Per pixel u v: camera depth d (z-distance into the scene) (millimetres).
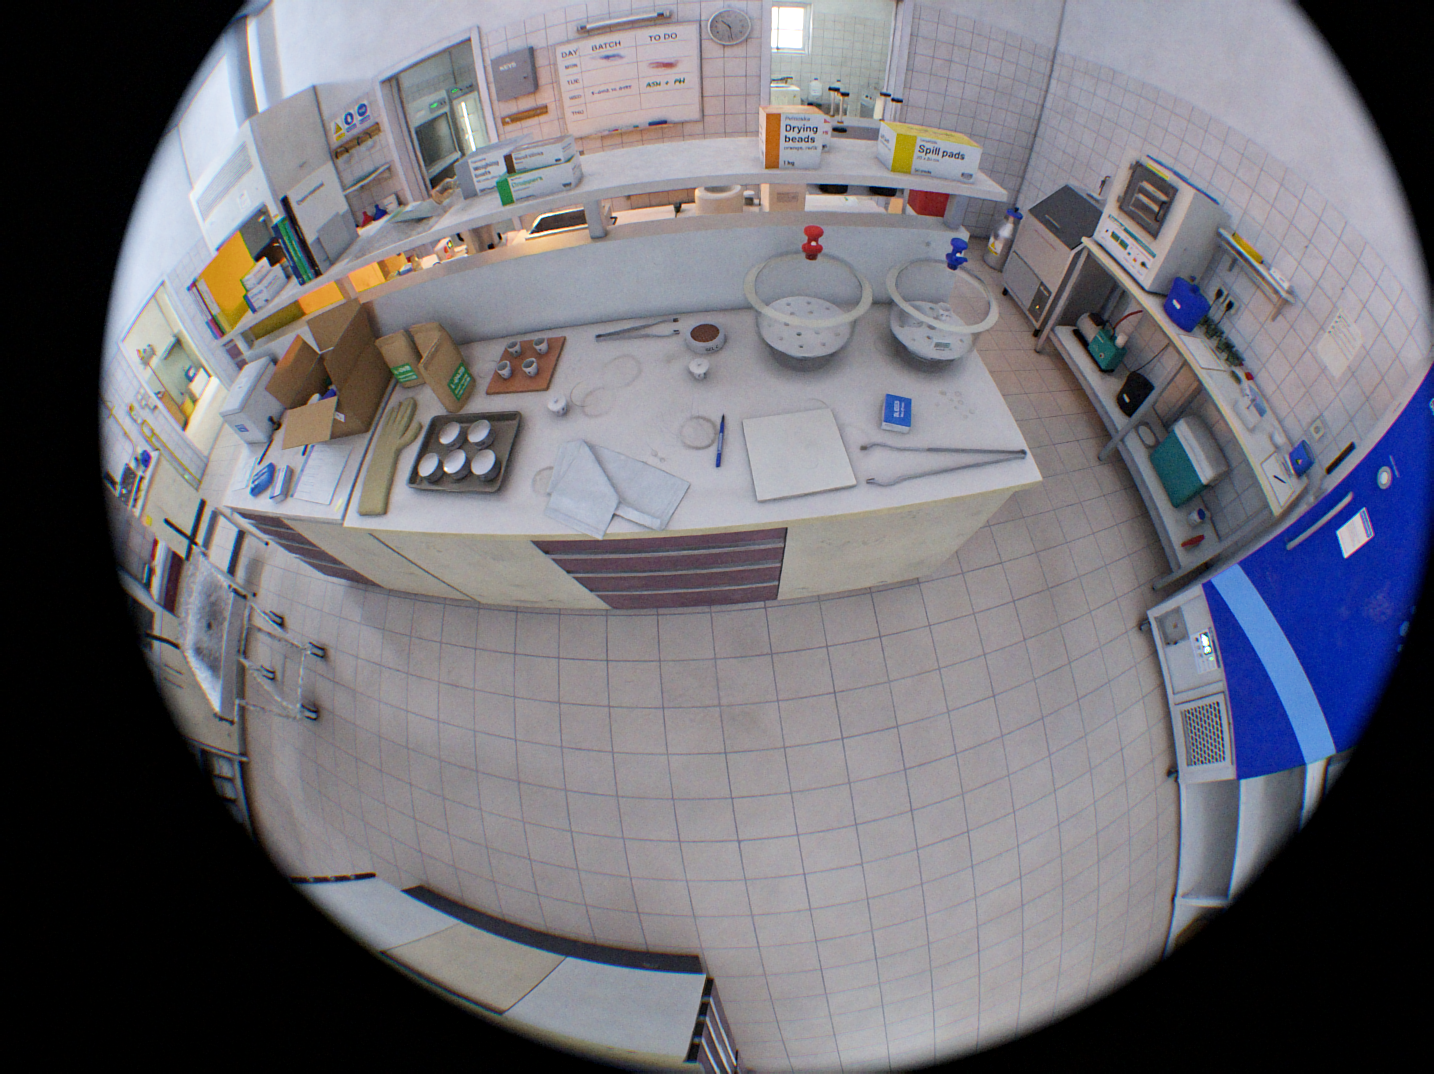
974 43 2016
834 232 1037
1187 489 1416
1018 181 3003
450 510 772
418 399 972
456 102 3190
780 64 4671
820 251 856
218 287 475
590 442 906
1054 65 2028
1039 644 1386
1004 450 904
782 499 837
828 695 1321
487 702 1169
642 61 2048
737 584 1266
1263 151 701
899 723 1240
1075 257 2024
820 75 4850
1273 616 575
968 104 2453
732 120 2529
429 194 2546
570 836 871
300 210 513
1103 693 1189
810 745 1199
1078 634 1387
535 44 1737
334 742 762
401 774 823
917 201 2872
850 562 1201
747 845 933
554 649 1363
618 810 983
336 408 782
